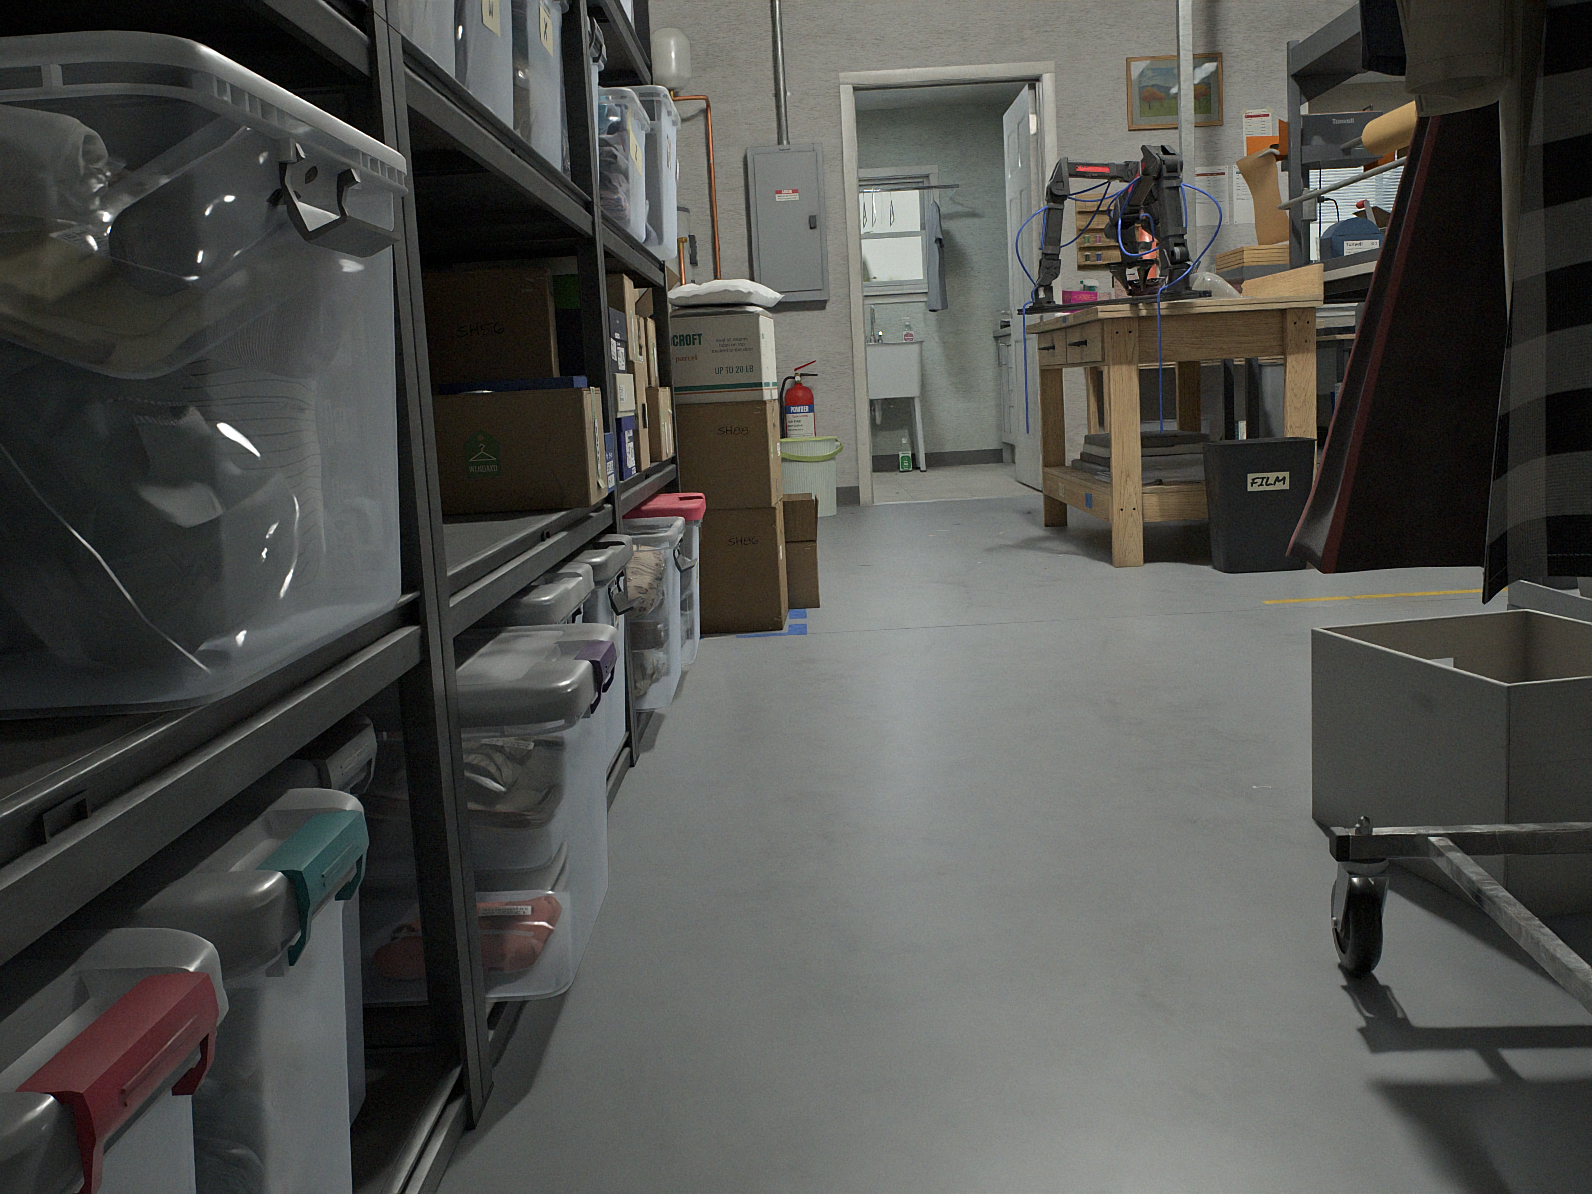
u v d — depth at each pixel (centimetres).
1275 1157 115.1
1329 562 146.6
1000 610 391.2
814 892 181.7
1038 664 315.9
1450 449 146.6
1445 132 142.3
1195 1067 130.7
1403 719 175.9
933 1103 127.0
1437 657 198.8
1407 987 144.6
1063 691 287.9
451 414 198.0
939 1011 145.4
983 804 215.0
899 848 196.9
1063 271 730.3
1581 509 104.1
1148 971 152.2
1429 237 143.1
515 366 243.5
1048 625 363.9
